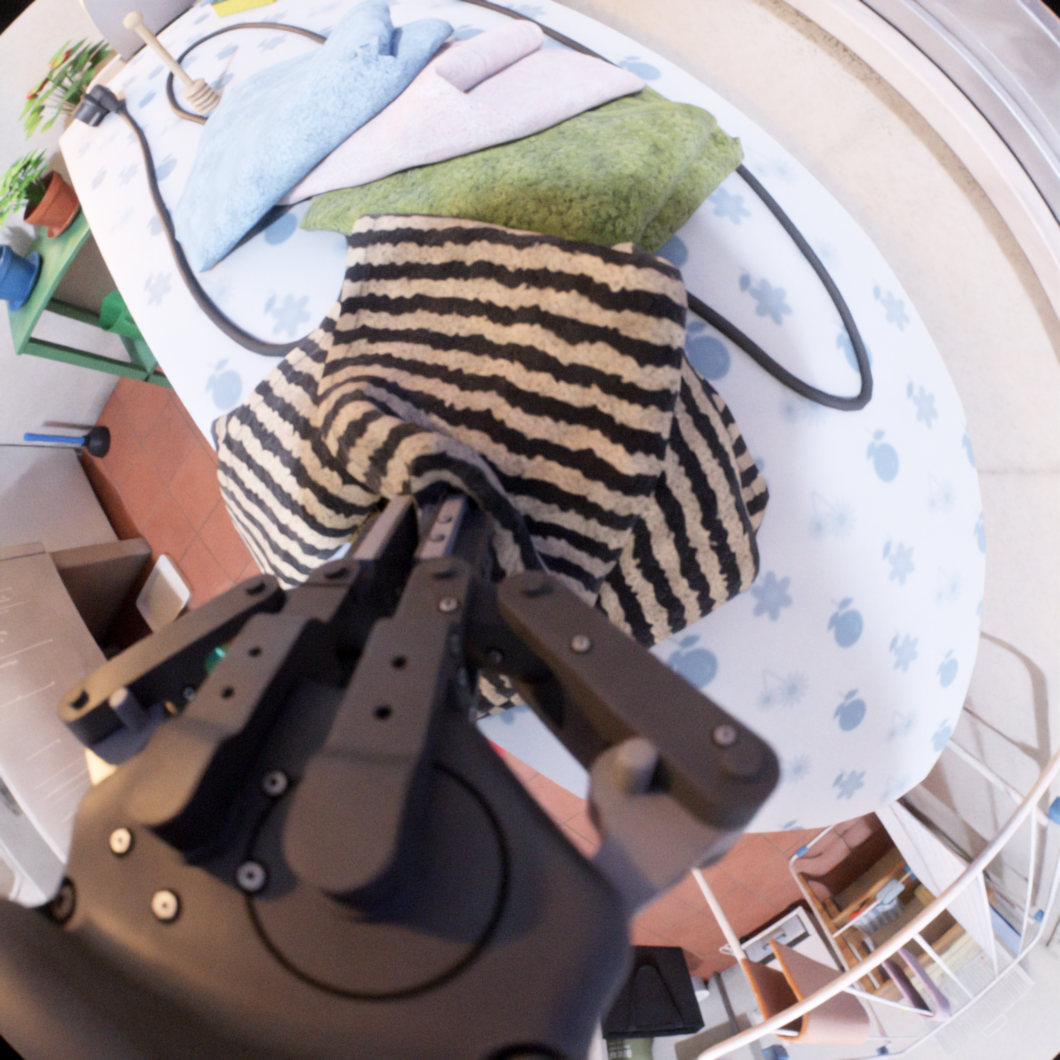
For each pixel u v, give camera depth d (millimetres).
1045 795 280
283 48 146
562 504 142
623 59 154
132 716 53
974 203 108
